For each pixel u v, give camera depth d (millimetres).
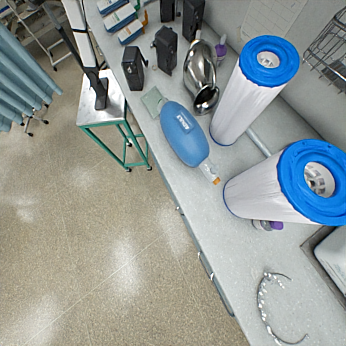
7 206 1535
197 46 410
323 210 175
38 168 1621
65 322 1156
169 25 662
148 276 1169
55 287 1241
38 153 1681
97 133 1648
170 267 1166
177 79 565
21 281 1294
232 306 344
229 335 1000
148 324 1079
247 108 297
